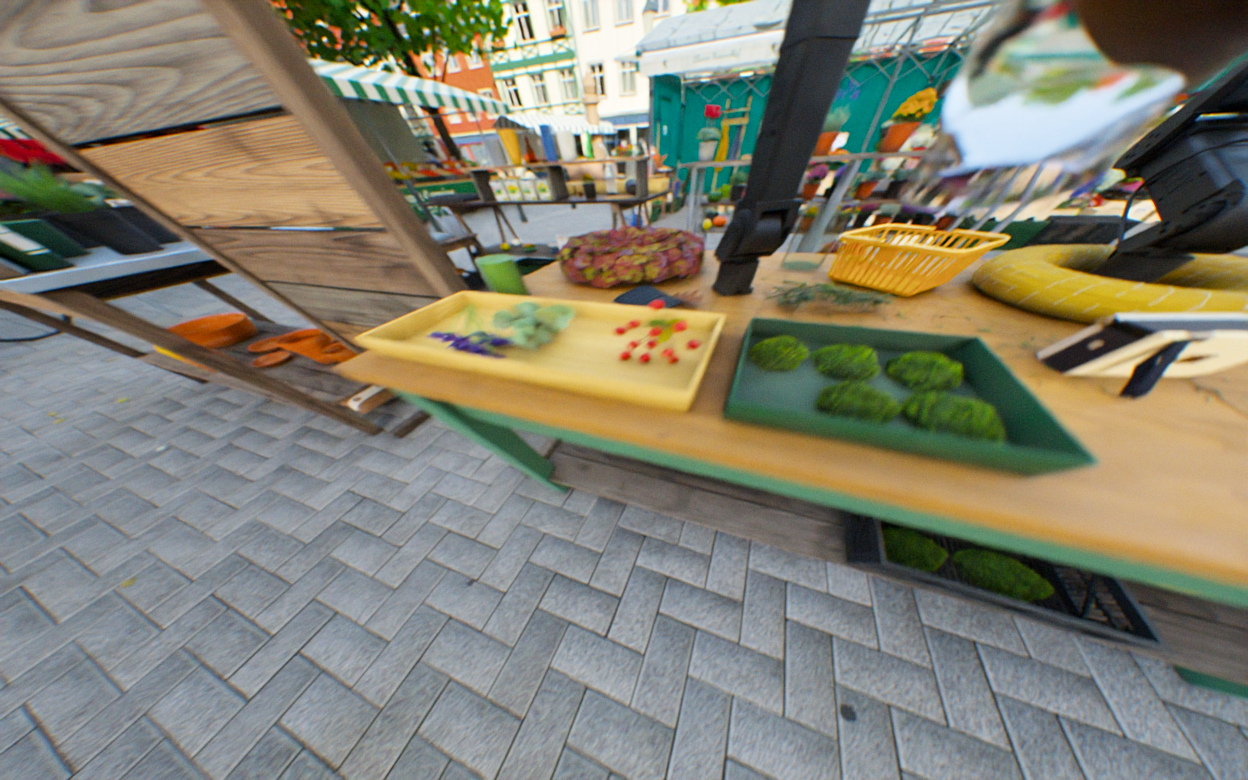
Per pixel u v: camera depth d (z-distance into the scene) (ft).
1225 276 1.055
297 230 1.645
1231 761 1.623
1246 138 0.973
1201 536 0.488
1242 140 0.979
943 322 1.100
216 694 2.037
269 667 2.139
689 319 1.077
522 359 1.008
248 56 0.879
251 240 1.856
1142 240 1.056
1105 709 1.789
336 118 1.022
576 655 2.103
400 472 3.472
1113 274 1.142
